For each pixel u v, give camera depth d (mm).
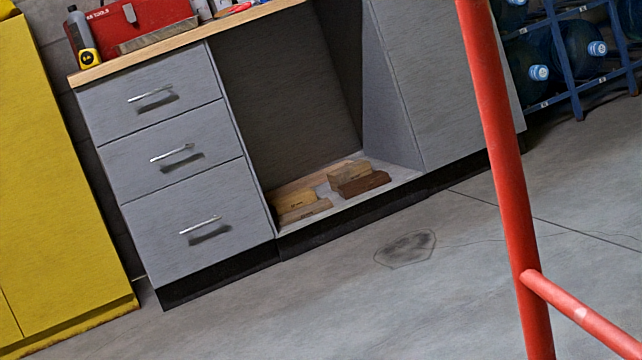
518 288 707
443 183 3078
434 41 2926
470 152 3031
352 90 3347
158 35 2671
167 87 2612
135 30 2880
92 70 2551
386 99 3032
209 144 2725
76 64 3119
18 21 2638
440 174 3069
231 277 2871
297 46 3378
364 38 2991
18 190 2715
